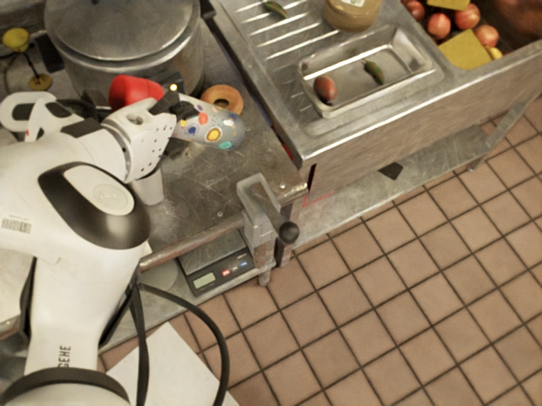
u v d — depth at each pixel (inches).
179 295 65.61
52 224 18.10
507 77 56.72
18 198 18.06
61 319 20.00
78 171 19.37
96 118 24.17
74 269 18.67
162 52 41.45
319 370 73.34
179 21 41.98
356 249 81.56
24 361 61.17
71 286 19.16
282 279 78.76
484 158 84.60
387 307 77.83
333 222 74.65
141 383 17.56
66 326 20.03
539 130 93.52
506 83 58.15
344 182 58.91
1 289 40.99
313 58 50.10
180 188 45.78
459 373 74.28
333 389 72.36
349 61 53.09
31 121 23.52
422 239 82.93
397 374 73.72
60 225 18.14
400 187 77.76
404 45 52.36
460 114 59.17
